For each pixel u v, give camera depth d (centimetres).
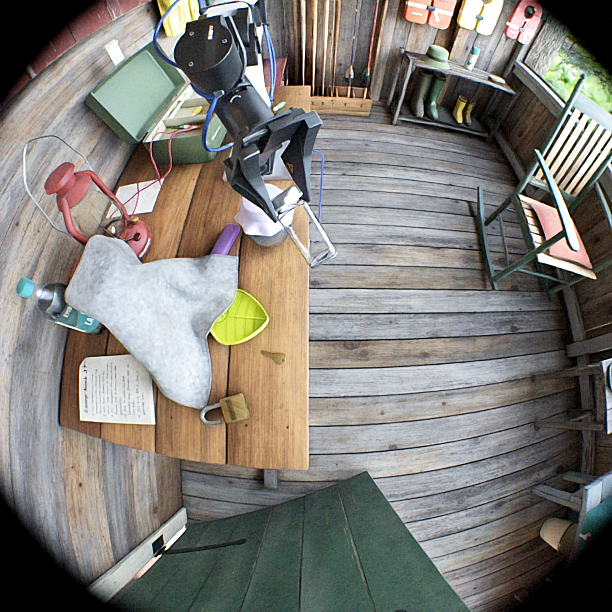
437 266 137.9
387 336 124.5
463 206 153.9
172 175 63.8
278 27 127.5
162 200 60.7
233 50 15.8
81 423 41.2
